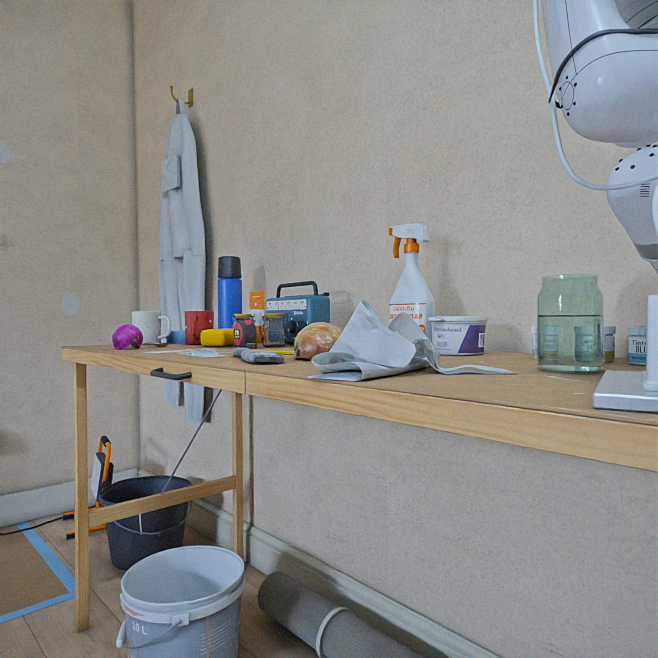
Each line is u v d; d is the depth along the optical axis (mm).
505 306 1065
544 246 1002
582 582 963
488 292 1093
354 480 1402
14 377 2140
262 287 1708
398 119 1266
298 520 1587
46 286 2215
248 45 1740
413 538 1255
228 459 1887
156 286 2318
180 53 2101
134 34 2436
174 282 2028
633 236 572
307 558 1542
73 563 1785
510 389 505
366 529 1372
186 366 862
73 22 2281
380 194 1314
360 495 1387
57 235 2242
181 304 1981
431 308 1059
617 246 907
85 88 2314
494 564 1095
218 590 1368
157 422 2336
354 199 1383
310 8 1502
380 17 1304
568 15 439
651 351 413
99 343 2360
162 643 1120
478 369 699
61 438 2260
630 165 539
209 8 1924
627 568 907
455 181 1148
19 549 1899
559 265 982
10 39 2125
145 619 1116
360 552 1391
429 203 1202
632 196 537
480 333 954
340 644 1188
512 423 431
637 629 898
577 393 476
